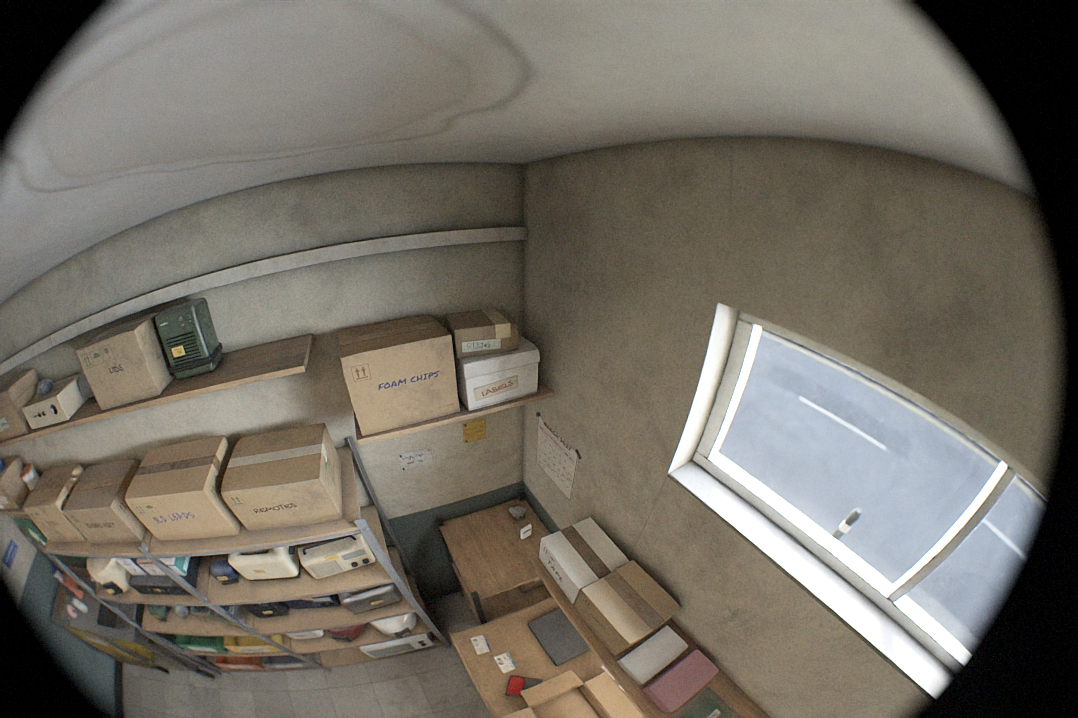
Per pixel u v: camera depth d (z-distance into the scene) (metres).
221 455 0.832
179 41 0.061
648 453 0.831
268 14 0.086
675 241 0.613
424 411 1.014
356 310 1.047
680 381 0.692
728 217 0.483
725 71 0.192
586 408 1.070
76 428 0.570
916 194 0.164
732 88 0.225
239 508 0.736
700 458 0.778
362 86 0.269
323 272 0.946
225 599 0.770
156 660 0.655
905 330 0.238
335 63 0.196
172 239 0.645
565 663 1.034
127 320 0.639
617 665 0.653
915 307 0.216
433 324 1.031
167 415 0.827
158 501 0.581
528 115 0.459
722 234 0.507
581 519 1.245
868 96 0.105
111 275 0.548
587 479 1.148
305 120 0.335
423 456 1.419
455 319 1.073
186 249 0.686
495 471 1.651
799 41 0.092
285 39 0.126
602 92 0.327
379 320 1.097
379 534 1.252
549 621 1.231
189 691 0.641
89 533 0.419
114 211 0.324
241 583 0.870
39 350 0.374
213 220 0.699
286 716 0.851
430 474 1.482
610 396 0.942
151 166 0.244
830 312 0.354
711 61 0.181
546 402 1.321
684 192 0.550
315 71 0.200
